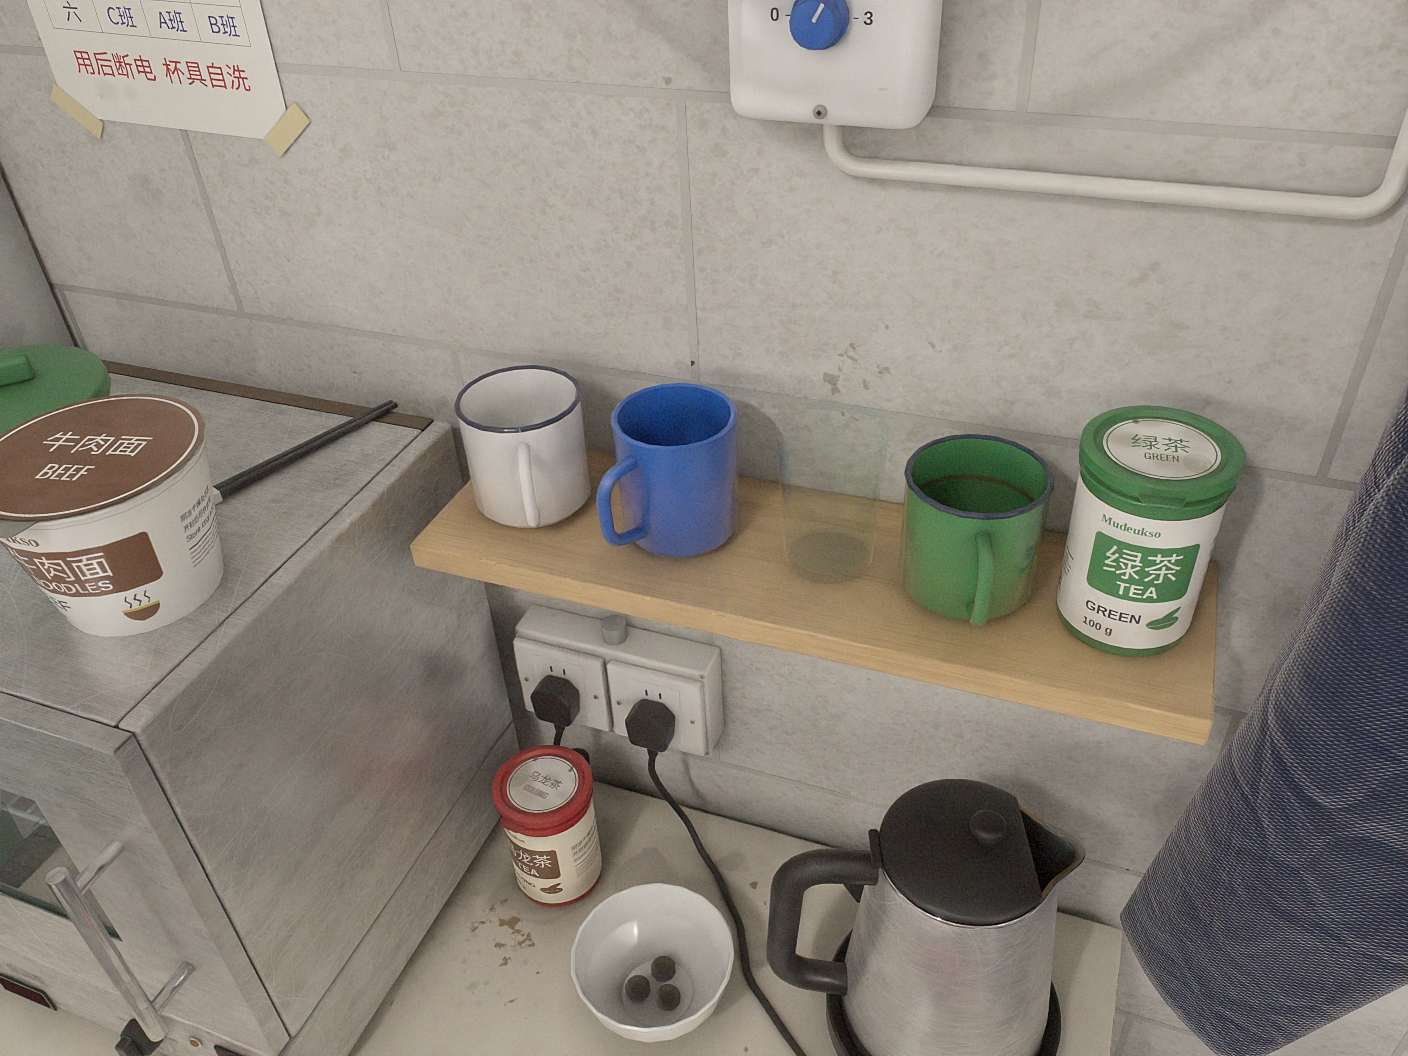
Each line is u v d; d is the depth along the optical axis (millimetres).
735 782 1048
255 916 739
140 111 834
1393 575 549
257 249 874
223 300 921
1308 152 572
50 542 610
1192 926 762
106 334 1001
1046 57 590
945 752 923
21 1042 918
